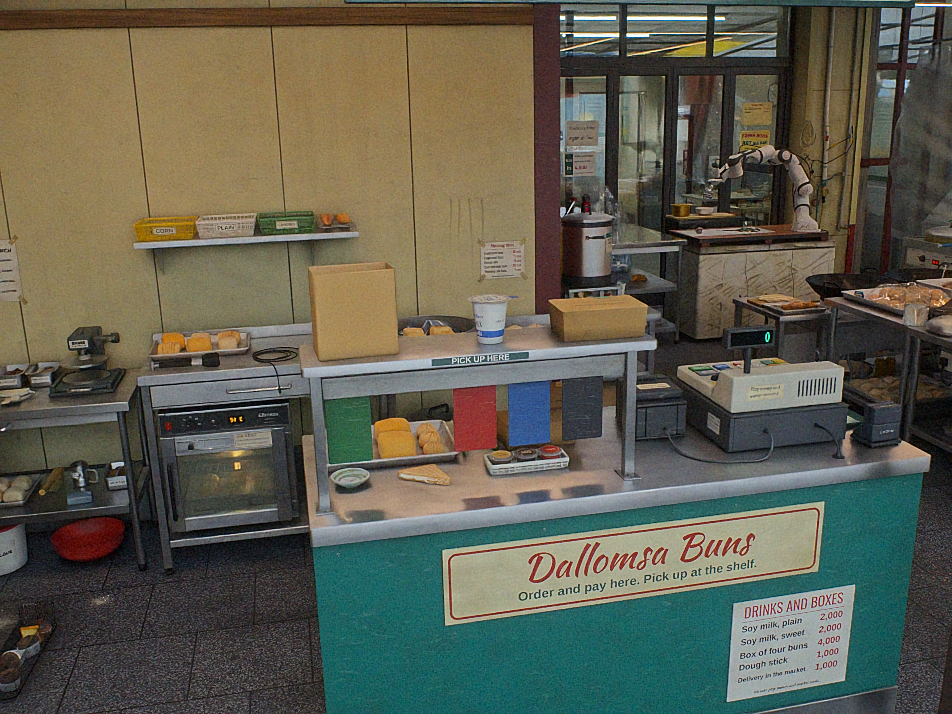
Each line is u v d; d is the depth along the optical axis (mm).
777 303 5384
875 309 4831
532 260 4155
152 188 3712
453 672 2155
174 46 3590
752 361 2622
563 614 2181
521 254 4134
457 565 2075
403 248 4008
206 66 3636
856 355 5992
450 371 2039
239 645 3088
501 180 4026
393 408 3688
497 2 1796
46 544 3859
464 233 4052
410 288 4062
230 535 3592
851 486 2272
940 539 3713
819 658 2393
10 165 3569
